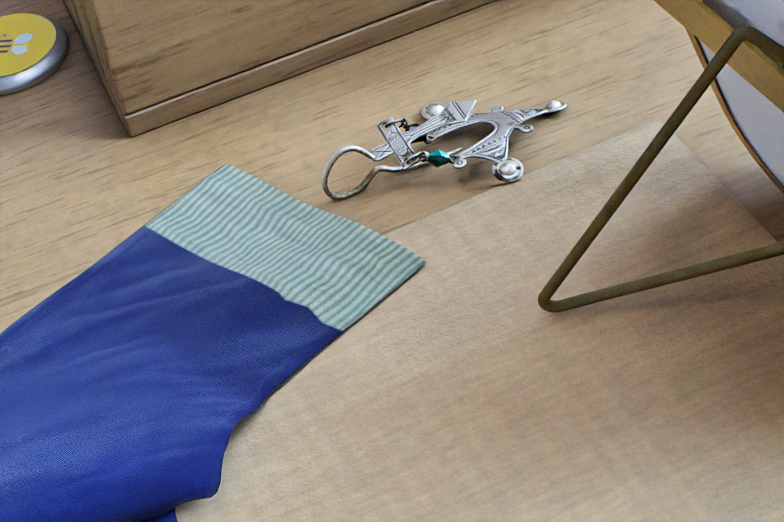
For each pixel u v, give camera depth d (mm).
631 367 496
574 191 542
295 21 595
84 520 486
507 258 531
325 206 566
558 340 507
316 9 594
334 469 495
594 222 484
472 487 482
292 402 513
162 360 528
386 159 574
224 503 495
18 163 610
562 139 564
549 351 505
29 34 645
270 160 585
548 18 601
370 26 604
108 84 608
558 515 470
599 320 509
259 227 563
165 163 595
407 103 589
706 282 509
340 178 573
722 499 463
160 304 547
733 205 526
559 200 541
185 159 594
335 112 593
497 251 533
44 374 536
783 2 422
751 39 431
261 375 519
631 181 470
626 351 500
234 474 501
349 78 602
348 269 537
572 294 517
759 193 533
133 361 530
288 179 578
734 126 528
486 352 510
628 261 520
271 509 491
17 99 631
